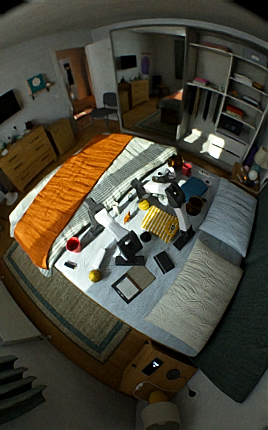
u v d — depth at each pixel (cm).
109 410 58.5
